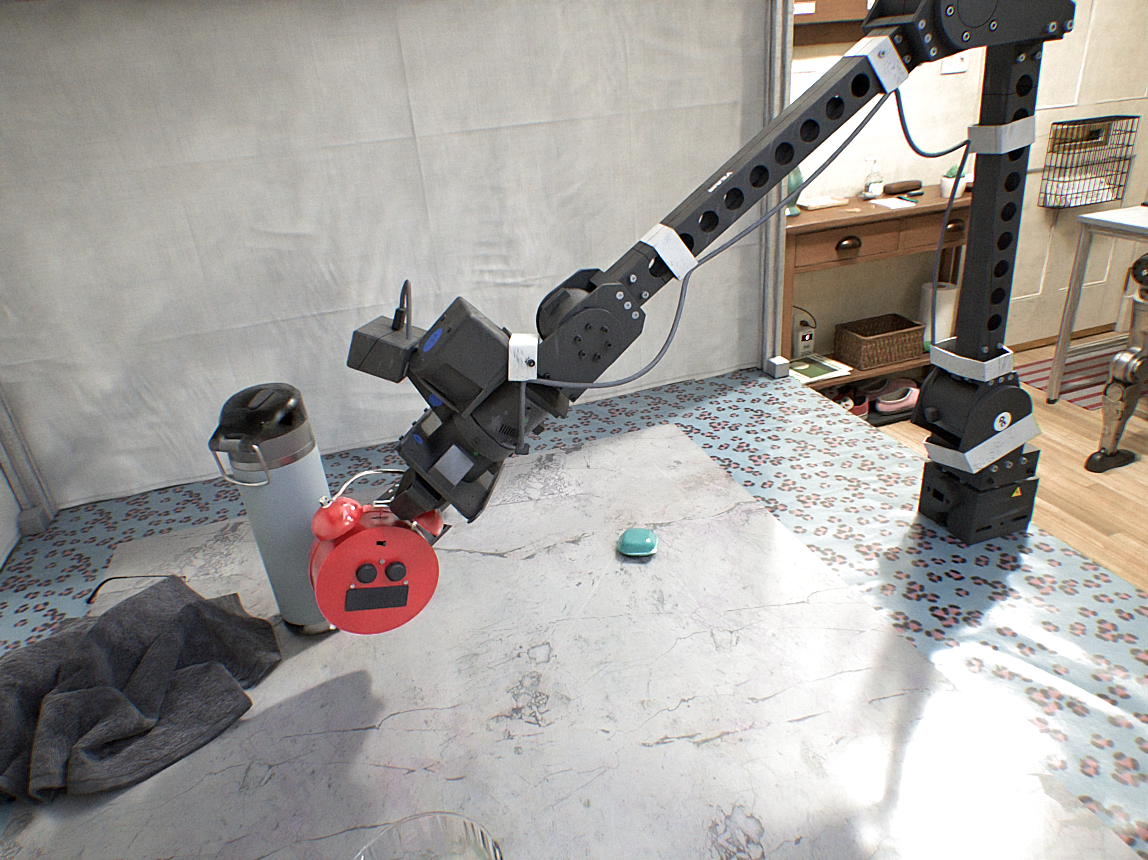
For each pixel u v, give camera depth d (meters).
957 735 0.611
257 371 1.087
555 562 0.870
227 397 1.090
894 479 0.973
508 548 0.903
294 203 1.014
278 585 0.756
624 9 1.040
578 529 0.927
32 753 0.613
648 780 0.598
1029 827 0.534
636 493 0.992
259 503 0.708
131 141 0.927
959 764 0.586
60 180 0.921
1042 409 2.876
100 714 0.656
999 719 0.622
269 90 0.951
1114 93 2.995
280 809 0.600
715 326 1.288
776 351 1.309
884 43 0.594
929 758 0.593
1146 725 0.603
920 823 0.545
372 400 1.158
